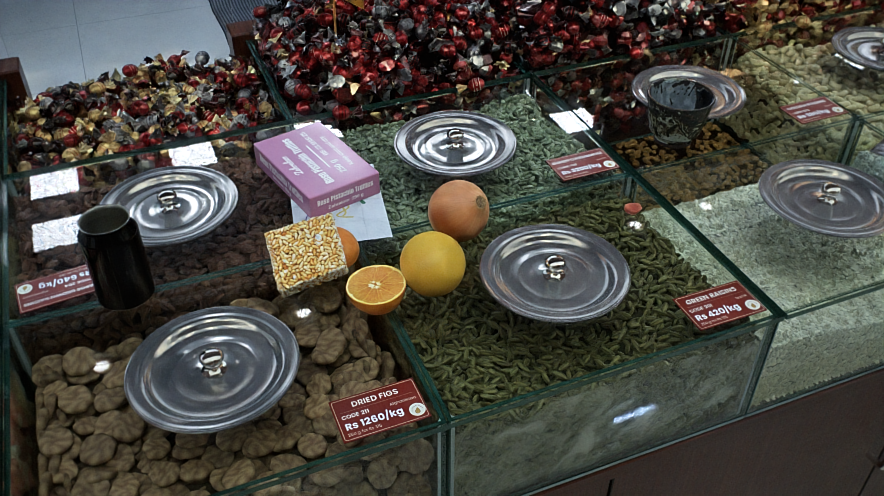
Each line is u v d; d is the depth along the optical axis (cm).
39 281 103.8
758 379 108.0
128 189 119.4
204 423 86.7
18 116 144.4
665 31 155.2
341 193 114.4
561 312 99.7
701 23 158.7
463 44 143.4
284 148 121.2
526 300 102.8
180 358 95.0
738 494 126.0
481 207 105.3
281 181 118.1
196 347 96.3
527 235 111.3
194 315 99.1
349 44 137.8
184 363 94.4
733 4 159.6
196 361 94.5
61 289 102.7
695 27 160.3
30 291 102.4
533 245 111.1
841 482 138.7
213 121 139.4
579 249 110.5
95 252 93.3
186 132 137.3
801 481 132.1
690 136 125.9
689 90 129.4
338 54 138.3
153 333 96.6
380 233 111.7
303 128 125.6
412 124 133.4
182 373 93.2
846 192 120.7
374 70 137.5
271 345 96.5
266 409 88.0
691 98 129.6
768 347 104.5
